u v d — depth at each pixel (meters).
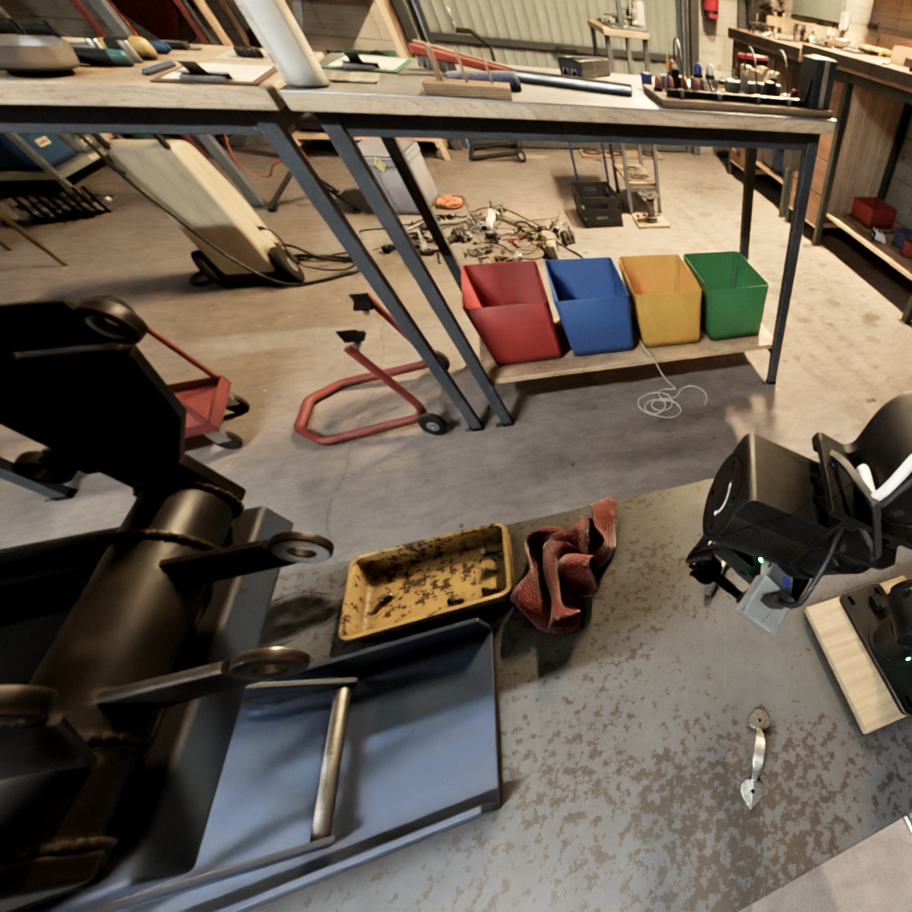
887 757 0.436
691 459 1.447
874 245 2.387
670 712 0.442
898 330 2.194
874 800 0.411
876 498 0.177
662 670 0.468
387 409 1.452
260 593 0.216
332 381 1.514
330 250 2.128
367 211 2.471
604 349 1.460
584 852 0.365
